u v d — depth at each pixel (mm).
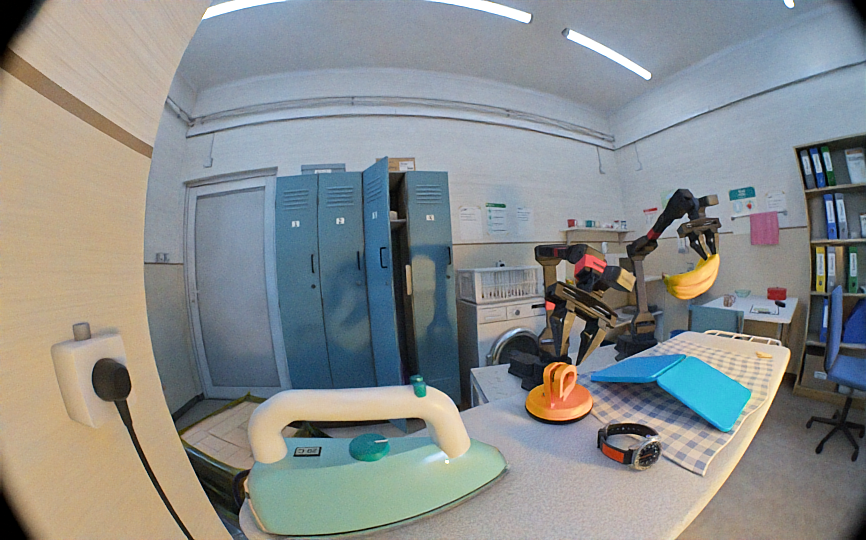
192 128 1711
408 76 2276
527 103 2627
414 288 1824
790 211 991
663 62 1670
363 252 1734
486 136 2494
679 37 1251
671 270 2397
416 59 2108
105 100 99
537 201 2646
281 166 2005
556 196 2712
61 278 81
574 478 237
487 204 2497
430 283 1853
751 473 533
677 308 2325
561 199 2730
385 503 193
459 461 237
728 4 602
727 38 944
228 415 986
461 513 211
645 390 392
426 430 381
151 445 164
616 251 2972
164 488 152
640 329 844
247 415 1026
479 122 2474
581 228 2536
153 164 1293
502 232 2540
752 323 1429
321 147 2093
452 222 2411
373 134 2210
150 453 157
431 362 1861
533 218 2631
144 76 148
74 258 99
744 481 522
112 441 105
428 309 1851
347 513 177
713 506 518
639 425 273
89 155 101
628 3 1117
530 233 2621
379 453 216
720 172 1649
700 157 1834
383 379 1689
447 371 1892
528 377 873
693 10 880
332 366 1682
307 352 1638
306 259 1635
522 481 250
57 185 66
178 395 1495
